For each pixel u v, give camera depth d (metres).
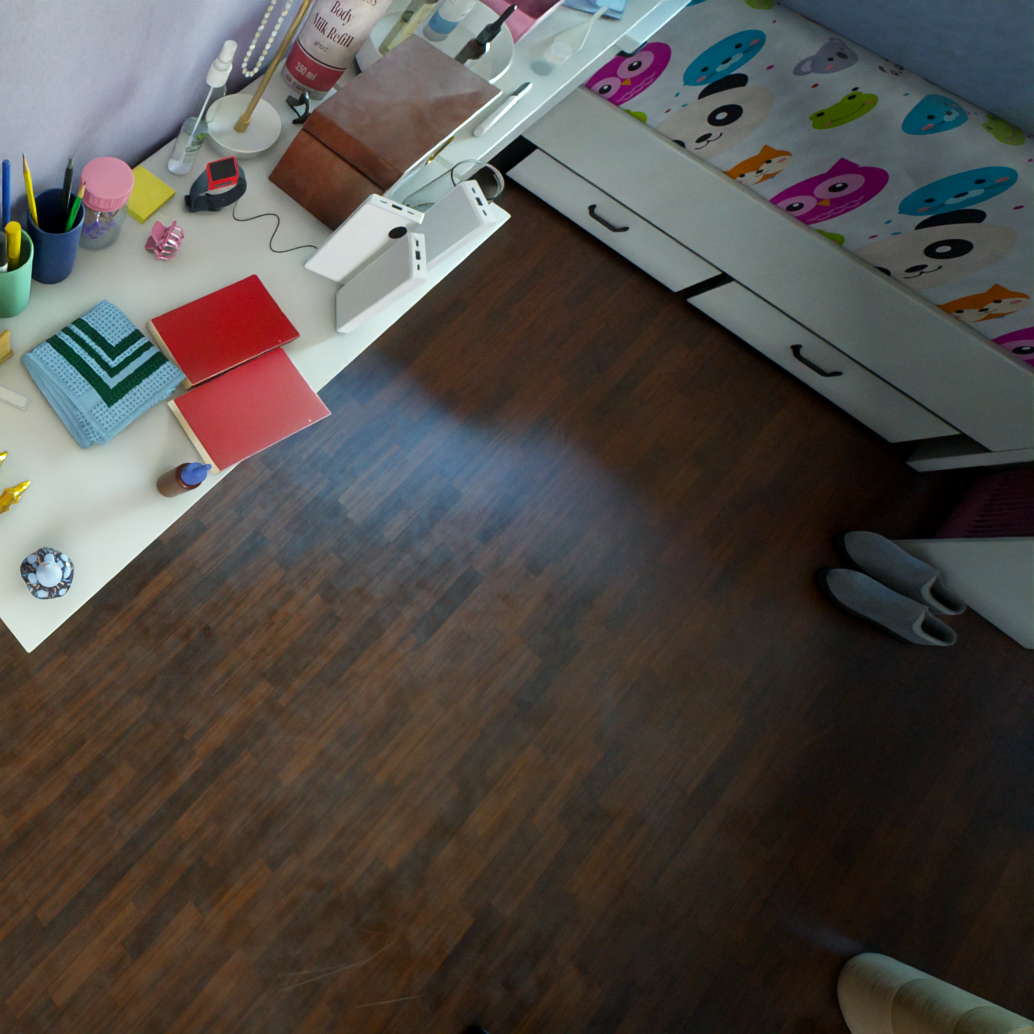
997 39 0.898
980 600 1.130
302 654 1.148
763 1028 0.948
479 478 1.256
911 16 0.943
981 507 1.170
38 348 0.538
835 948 0.980
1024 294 1.002
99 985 0.985
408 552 1.208
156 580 1.201
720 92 1.130
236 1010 0.970
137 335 0.541
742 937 0.987
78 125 0.504
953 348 1.087
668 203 1.278
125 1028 0.966
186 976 0.987
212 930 1.007
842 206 1.100
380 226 0.496
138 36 0.458
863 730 1.084
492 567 1.194
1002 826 1.030
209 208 0.605
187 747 1.099
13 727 1.117
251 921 1.009
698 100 1.160
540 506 1.233
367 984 0.978
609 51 0.966
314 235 0.600
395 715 1.109
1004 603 1.104
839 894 1.004
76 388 0.524
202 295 0.579
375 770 1.080
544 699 1.113
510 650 1.142
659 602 1.165
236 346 0.541
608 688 1.116
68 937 1.008
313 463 1.275
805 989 0.963
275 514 1.240
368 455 1.278
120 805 1.071
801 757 1.072
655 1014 0.957
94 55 0.439
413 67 0.541
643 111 1.233
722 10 1.062
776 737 1.083
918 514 1.210
